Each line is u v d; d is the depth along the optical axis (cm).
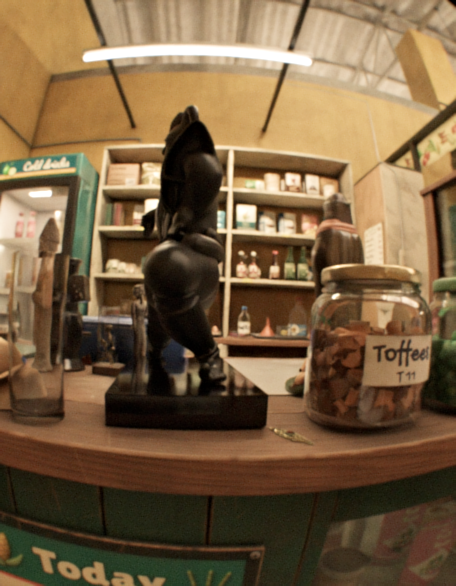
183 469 22.9
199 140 33.4
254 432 28.5
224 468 22.9
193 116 36.0
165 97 245.0
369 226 192.1
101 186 215.0
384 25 339.0
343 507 24.5
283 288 238.2
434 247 71.7
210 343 35.2
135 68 246.7
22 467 23.0
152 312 44.8
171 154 33.7
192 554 23.7
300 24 120.4
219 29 416.0
